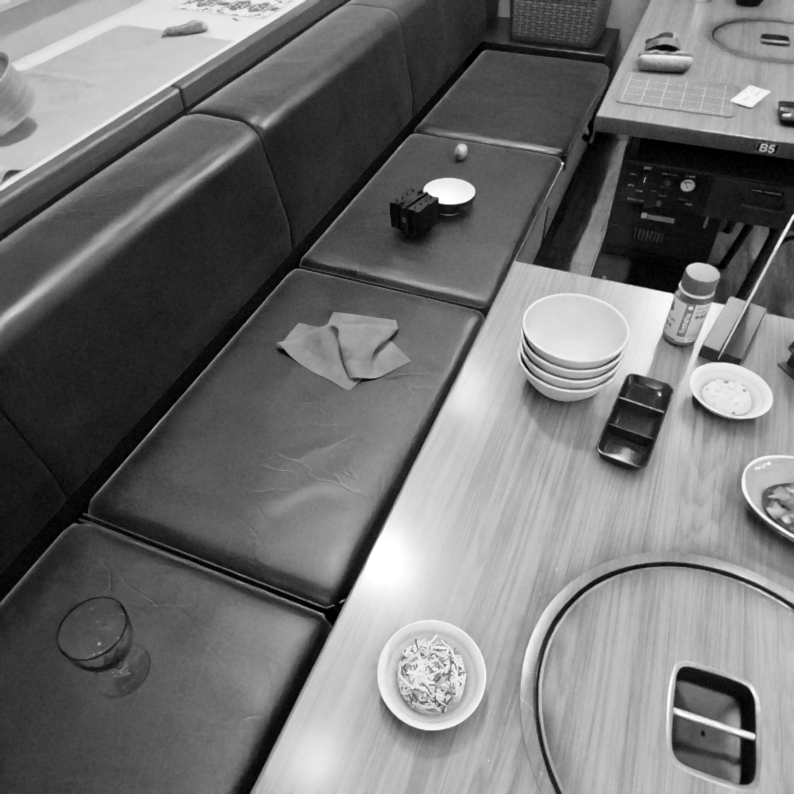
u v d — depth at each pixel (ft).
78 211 4.092
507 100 7.996
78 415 3.848
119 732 3.108
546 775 2.149
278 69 5.660
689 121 5.466
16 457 3.525
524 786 2.131
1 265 3.713
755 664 2.388
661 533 2.768
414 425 4.431
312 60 5.806
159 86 5.042
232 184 4.795
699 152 6.022
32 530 3.720
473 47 8.861
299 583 3.662
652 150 6.067
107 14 6.232
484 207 6.304
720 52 6.518
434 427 3.202
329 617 3.670
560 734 2.239
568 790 2.124
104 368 3.976
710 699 2.422
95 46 5.680
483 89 8.252
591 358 3.177
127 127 4.627
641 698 2.315
